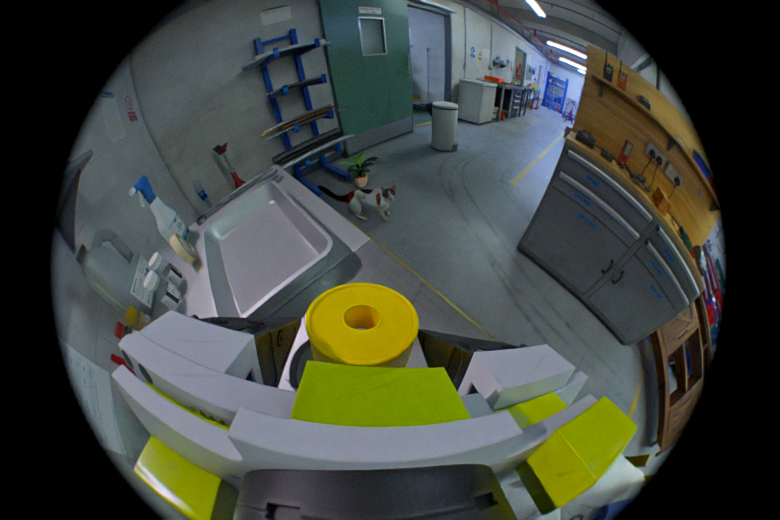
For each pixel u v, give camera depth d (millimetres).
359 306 136
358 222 1621
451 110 1820
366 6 917
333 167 2108
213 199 1525
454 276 1282
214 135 1162
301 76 1292
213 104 957
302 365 238
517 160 2168
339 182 1994
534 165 2113
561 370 52
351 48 1310
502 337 1030
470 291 1214
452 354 82
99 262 118
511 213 1584
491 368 57
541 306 1098
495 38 2092
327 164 2172
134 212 434
